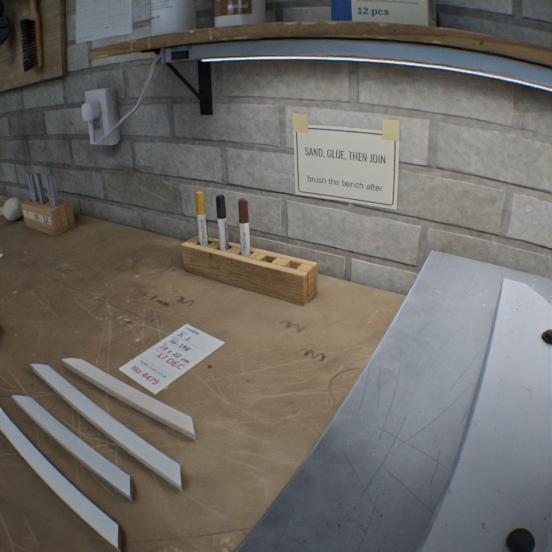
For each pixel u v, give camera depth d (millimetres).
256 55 471
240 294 665
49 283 710
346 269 695
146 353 544
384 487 199
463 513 148
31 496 333
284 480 374
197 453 405
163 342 564
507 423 190
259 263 643
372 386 268
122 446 403
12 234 920
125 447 399
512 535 130
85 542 297
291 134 643
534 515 136
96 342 565
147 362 528
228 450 409
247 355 540
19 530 292
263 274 644
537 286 360
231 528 327
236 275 674
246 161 706
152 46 518
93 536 305
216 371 514
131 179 868
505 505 146
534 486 151
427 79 504
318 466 215
